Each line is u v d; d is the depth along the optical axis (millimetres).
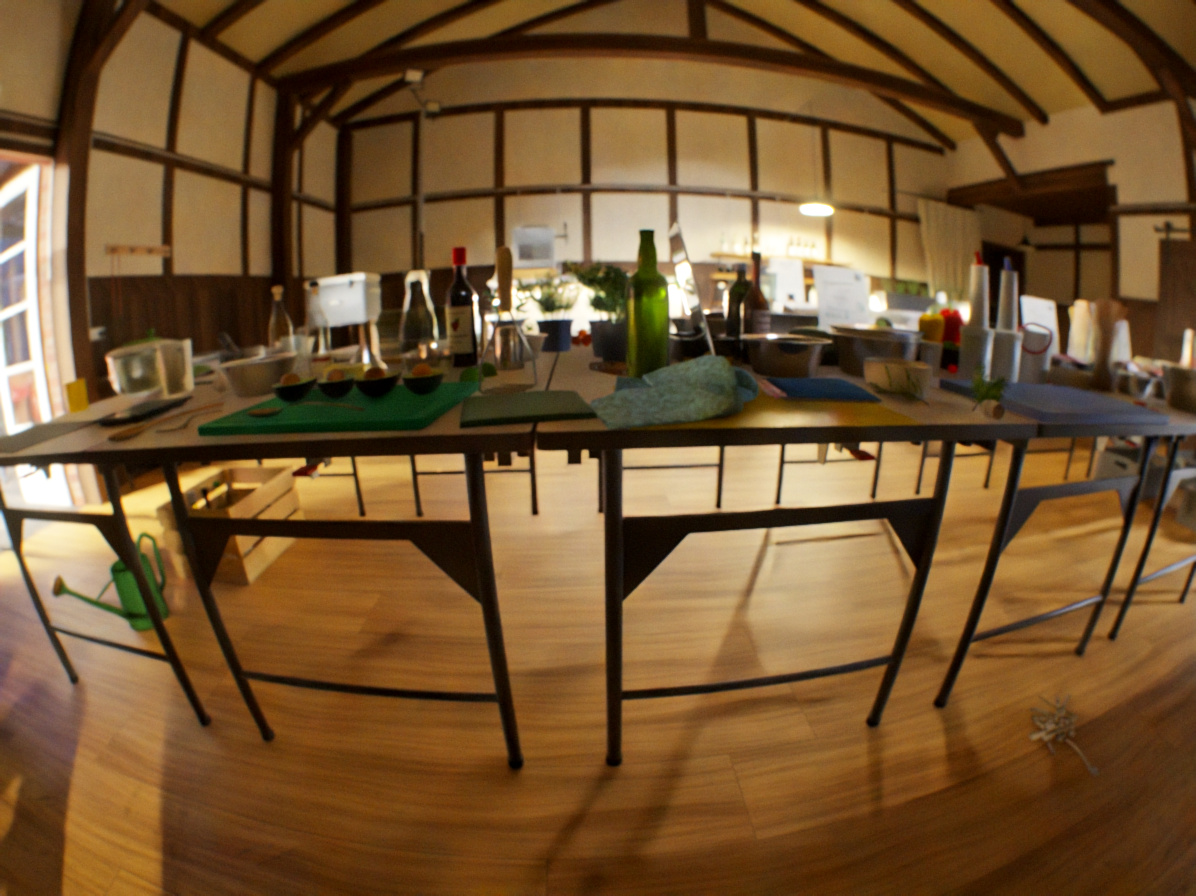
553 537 1988
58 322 1791
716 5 4965
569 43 3900
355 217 5873
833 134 5814
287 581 1587
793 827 736
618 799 841
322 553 1809
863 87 4171
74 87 1365
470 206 5954
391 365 1370
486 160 5786
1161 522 1638
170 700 930
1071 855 471
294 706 1017
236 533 749
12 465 558
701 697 1120
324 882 589
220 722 908
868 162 5936
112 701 854
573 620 1451
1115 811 505
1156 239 2726
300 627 1337
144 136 2222
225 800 701
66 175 1541
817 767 871
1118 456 2073
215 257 3420
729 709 1073
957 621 1279
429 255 6105
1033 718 838
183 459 583
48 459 563
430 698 859
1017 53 3117
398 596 1550
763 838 723
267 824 677
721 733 1001
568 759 945
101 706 823
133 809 587
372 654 1254
